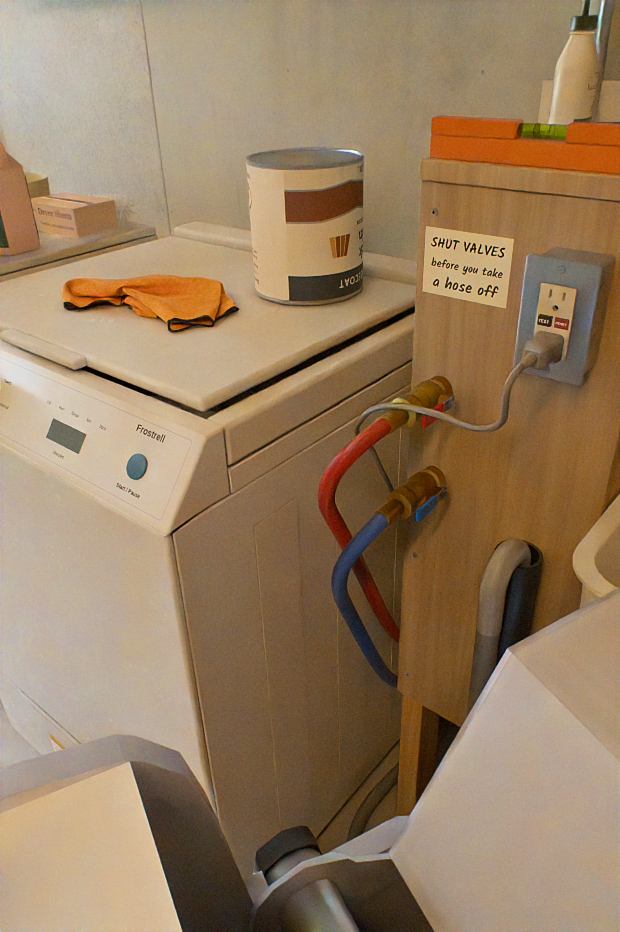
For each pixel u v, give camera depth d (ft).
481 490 2.805
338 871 0.722
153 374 2.795
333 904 0.694
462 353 2.598
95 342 3.104
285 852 0.729
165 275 3.739
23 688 4.493
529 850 0.628
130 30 5.130
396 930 0.869
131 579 2.801
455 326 2.569
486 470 2.749
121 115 5.560
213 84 4.858
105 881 0.457
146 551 2.617
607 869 0.569
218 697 3.056
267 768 3.596
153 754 0.556
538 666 0.661
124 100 5.469
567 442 2.476
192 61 4.891
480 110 3.783
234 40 4.598
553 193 2.145
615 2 3.203
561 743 0.620
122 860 0.468
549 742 0.630
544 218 2.205
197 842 0.613
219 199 5.271
